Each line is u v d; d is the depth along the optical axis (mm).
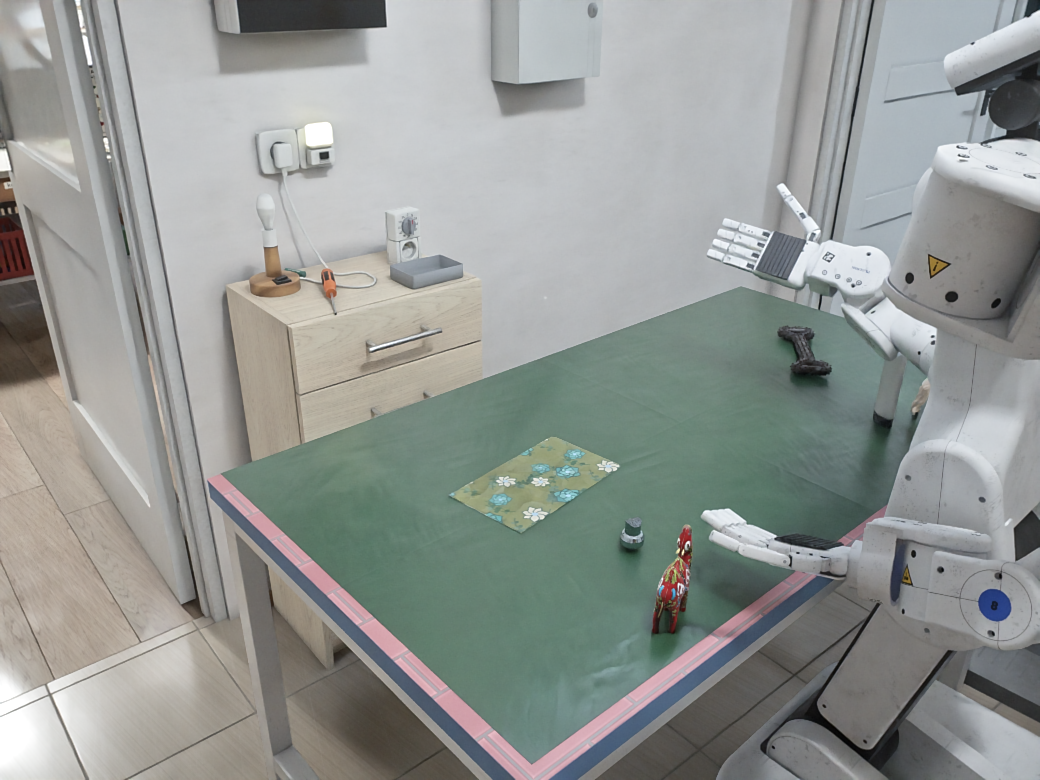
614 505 1214
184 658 2000
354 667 1978
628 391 1539
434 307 1768
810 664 1994
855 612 2155
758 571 1083
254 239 1808
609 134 2349
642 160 2467
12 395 3210
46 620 2113
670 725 1832
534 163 2217
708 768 1734
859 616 2141
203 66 1622
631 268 2602
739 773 1271
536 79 1999
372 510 1200
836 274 1317
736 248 1457
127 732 1807
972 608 818
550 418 1446
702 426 1424
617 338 1758
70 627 2091
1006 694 1907
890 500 1011
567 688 906
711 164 2668
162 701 1883
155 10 1538
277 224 1828
